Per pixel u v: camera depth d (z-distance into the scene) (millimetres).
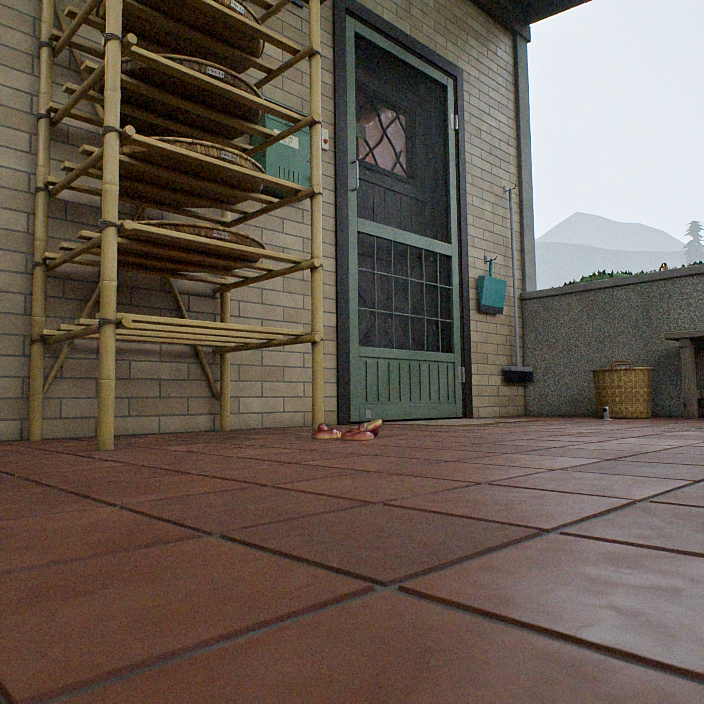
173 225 1630
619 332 3505
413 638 269
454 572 372
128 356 2081
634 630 276
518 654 251
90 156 1628
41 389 1814
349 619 294
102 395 1398
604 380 3176
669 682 224
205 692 222
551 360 3810
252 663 246
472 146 3701
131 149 1662
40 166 1855
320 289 1893
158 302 2173
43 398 1880
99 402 1399
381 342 3024
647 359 3384
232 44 1954
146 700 216
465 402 3459
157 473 923
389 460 1077
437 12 3534
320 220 1914
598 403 3235
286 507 611
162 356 2170
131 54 1572
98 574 378
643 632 274
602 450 1229
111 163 1445
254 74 2550
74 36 2024
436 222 3646
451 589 338
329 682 228
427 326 3295
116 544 458
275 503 636
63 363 1929
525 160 4099
